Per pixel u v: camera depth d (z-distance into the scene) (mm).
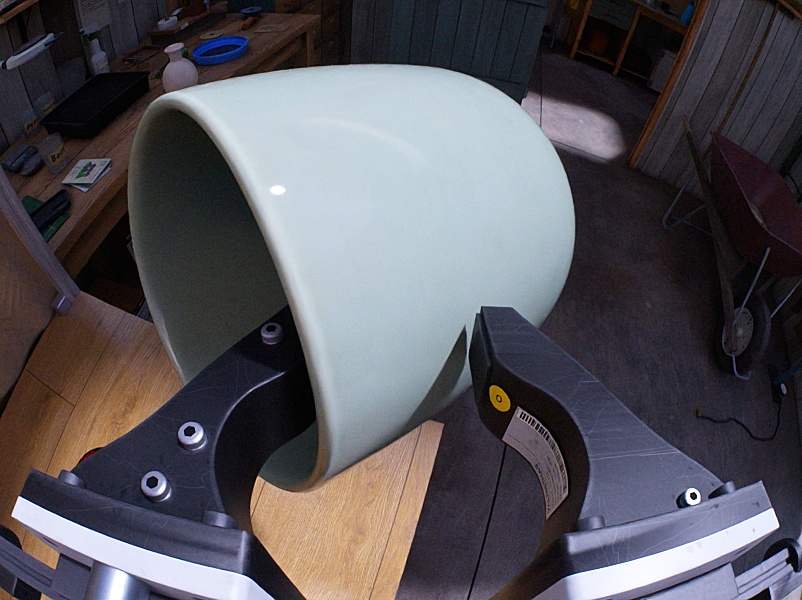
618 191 2095
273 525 444
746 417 1339
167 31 1060
